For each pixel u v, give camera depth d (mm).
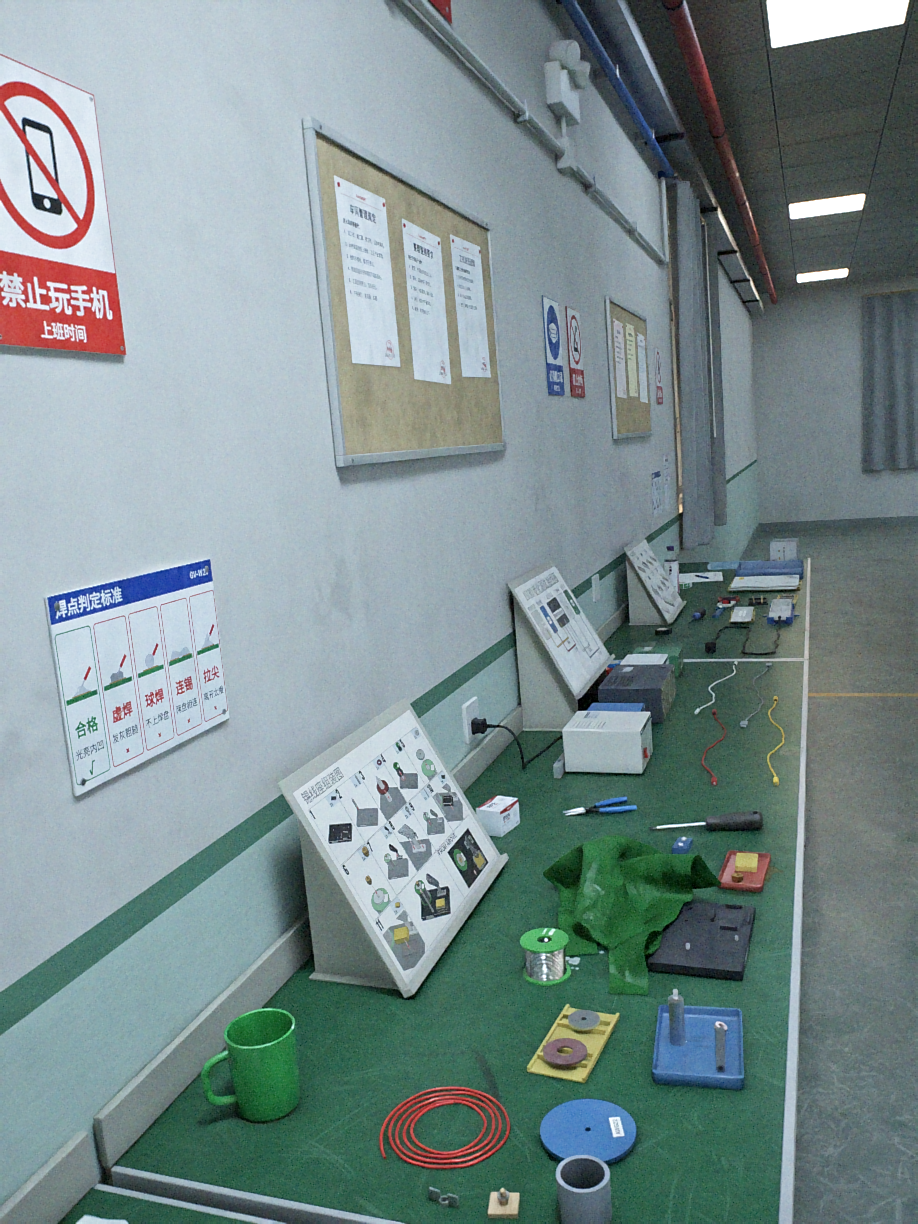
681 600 4178
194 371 1265
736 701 2663
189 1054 1194
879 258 11039
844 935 2890
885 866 3309
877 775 4151
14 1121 954
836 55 4713
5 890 952
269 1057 1098
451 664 2127
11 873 960
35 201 1000
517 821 1928
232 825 1325
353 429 1672
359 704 1699
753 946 1405
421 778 1662
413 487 1948
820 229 9081
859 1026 2449
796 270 11472
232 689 1333
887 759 4332
